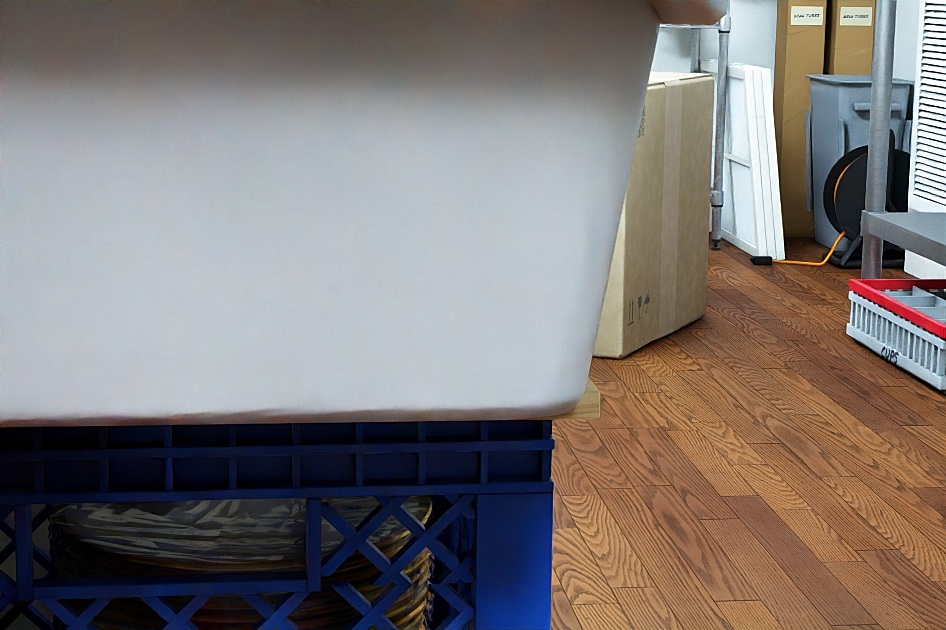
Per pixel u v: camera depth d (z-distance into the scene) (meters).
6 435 0.748
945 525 2.416
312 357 0.656
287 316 0.650
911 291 3.634
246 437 0.762
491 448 0.768
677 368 3.355
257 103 0.623
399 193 0.639
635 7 0.629
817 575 2.207
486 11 0.621
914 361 3.279
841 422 2.966
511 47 0.626
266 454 0.755
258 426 0.762
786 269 4.505
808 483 2.606
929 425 2.955
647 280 3.496
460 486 0.769
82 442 0.753
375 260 0.646
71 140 0.620
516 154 0.639
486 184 0.642
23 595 0.753
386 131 0.631
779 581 2.183
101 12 0.607
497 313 0.658
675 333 3.682
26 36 0.606
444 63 0.625
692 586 2.160
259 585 0.766
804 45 4.954
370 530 0.771
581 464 2.690
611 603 2.098
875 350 3.474
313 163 0.632
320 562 0.768
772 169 4.603
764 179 4.609
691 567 2.230
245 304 0.646
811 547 2.315
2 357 0.643
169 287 0.641
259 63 0.618
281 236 0.639
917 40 4.708
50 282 0.636
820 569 2.229
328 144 0.630
